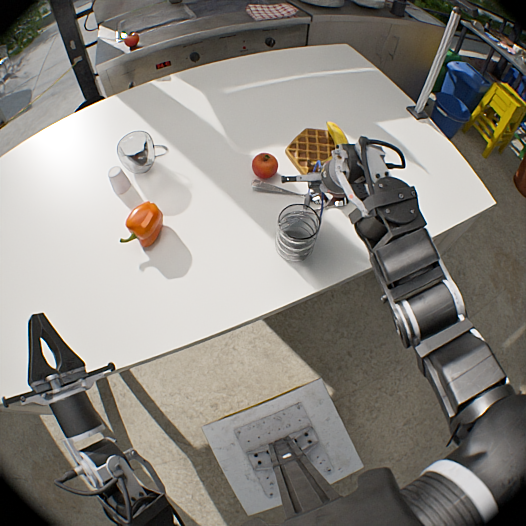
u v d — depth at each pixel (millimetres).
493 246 1588
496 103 1576
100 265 646
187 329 597
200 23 999
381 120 867
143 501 252
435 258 329
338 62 1008
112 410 1181
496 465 131
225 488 1063
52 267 639
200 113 851
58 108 2068
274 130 823
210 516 993
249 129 823
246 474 722
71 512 891
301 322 1392
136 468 1071
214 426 781
